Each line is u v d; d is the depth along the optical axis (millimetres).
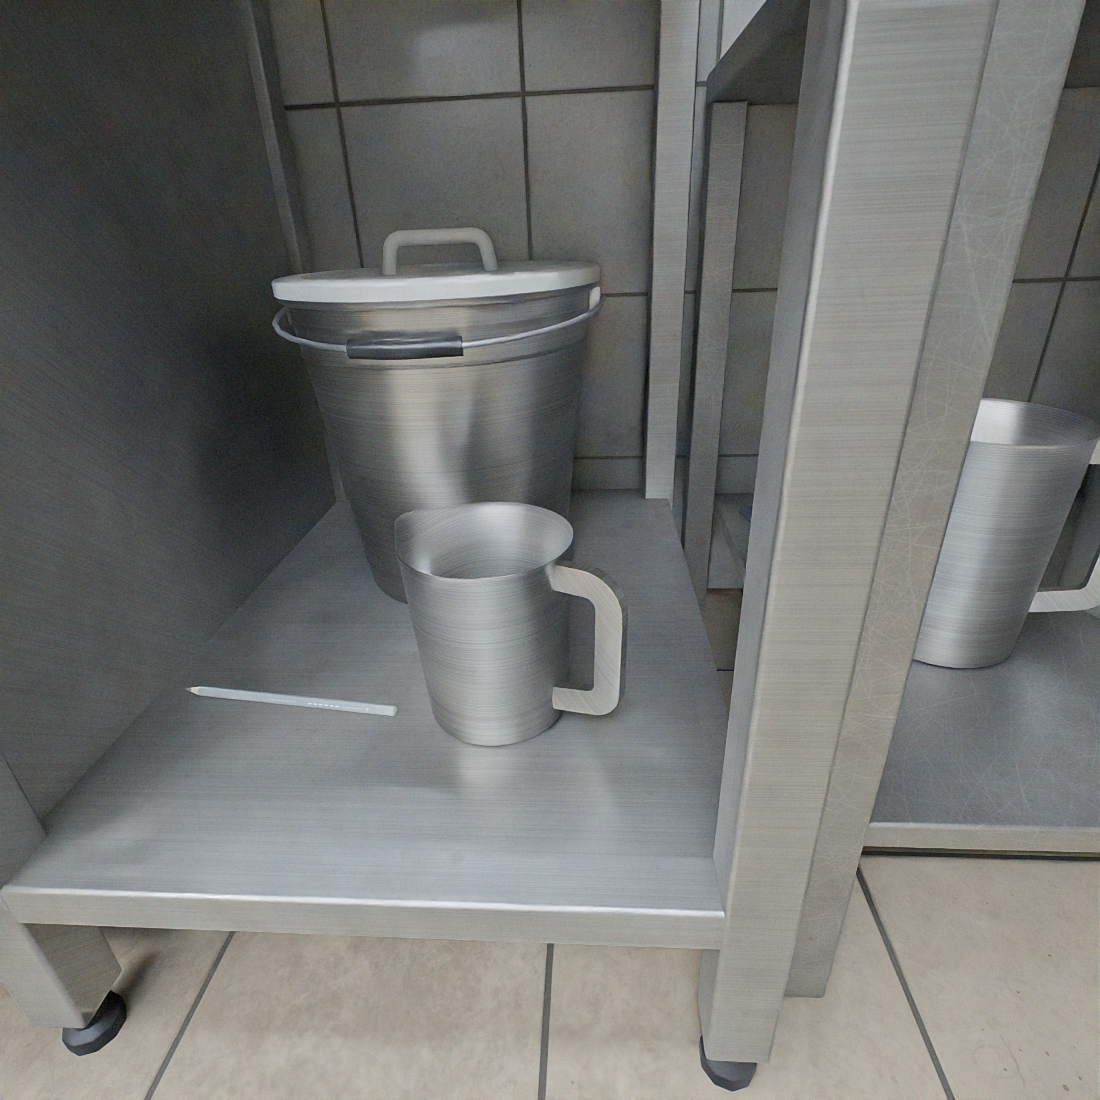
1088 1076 398
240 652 546
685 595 601
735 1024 363
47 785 398
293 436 727
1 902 355
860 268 188
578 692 421
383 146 715
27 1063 426
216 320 579
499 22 660
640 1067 411
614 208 728
